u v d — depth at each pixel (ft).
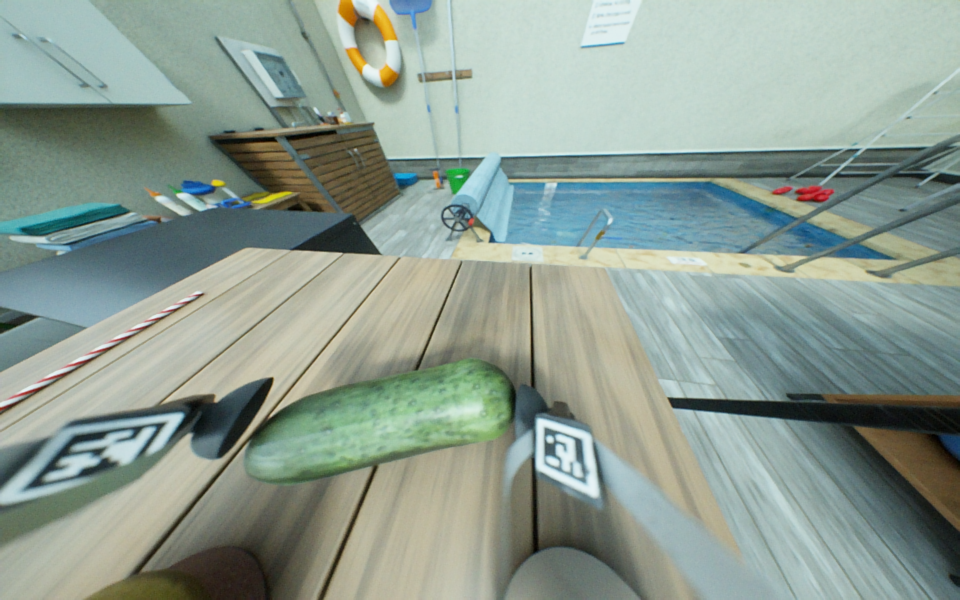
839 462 1.856
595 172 8.718
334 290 0.706
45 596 0.265
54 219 2.400
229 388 0.462
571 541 0.279
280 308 0.651
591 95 6.531
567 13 5.217
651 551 0.270
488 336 0.535
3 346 2.314
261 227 1.813
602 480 0.173
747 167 7.785
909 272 3.673
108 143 3.114
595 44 5.596
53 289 1.236
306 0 5.428
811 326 2.931
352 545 0.285
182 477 0.349
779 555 1.500
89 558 0.287
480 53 6.043
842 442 1.960
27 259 2.701
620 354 0.481
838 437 1.989
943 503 1.435
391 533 0.292
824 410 0.933
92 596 0.210
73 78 2.435
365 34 6.016
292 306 0.655
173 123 3.663
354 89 7.229
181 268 1.352
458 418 0.271
